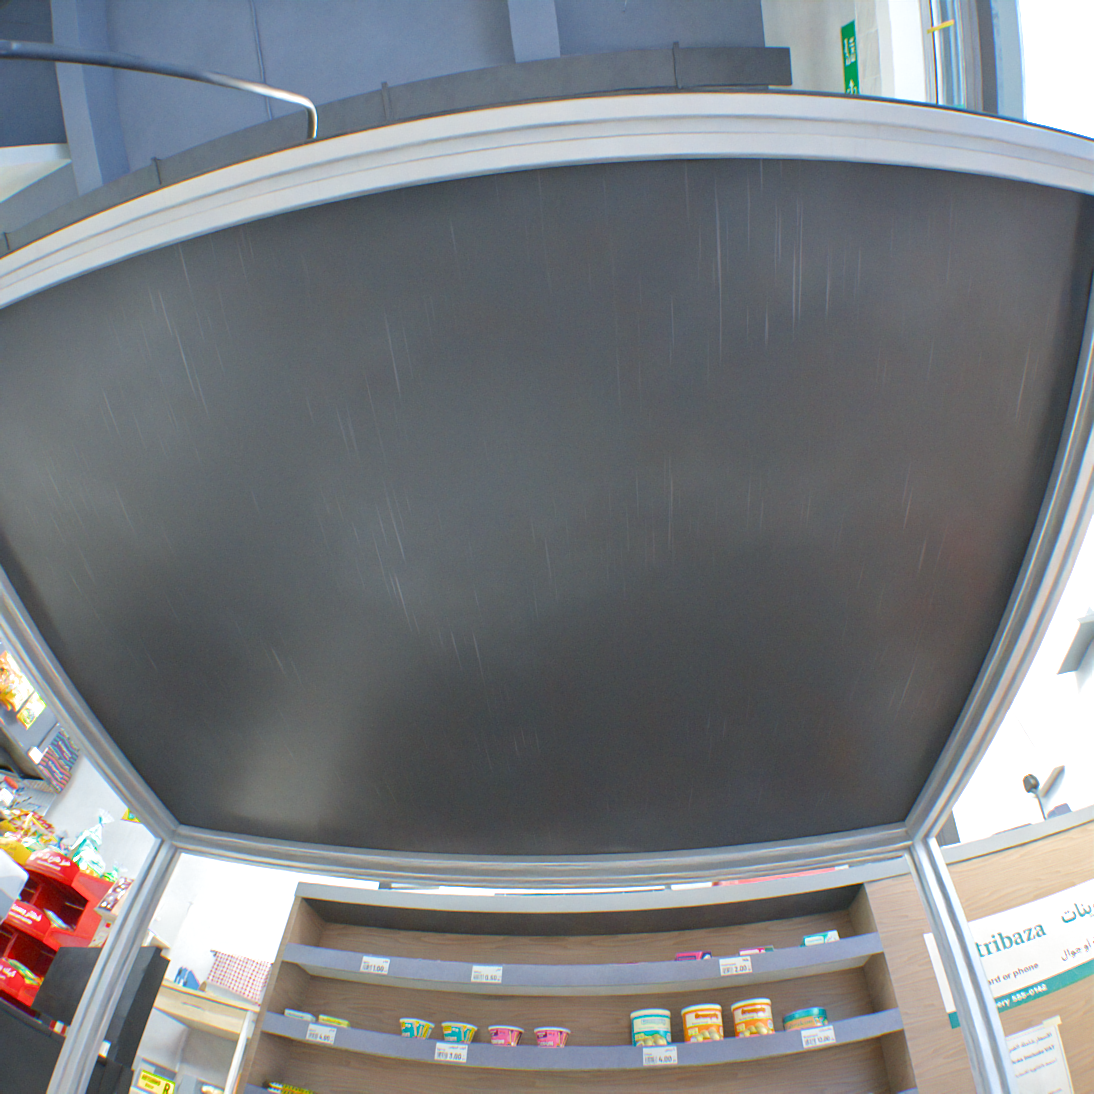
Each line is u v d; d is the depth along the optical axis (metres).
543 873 0.770
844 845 0.747
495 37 2.718
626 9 2.608
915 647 0.569
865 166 0.346
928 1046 0.677
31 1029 0.518
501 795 0.717
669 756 0.664
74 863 2.316
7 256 0.348
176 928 2.336
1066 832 0.936
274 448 0.479
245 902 2.795
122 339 0.428
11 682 1.888
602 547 0.517
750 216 0.373
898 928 0.889
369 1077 0.857
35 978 1.815
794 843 0.759
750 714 0.623
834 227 0.371
